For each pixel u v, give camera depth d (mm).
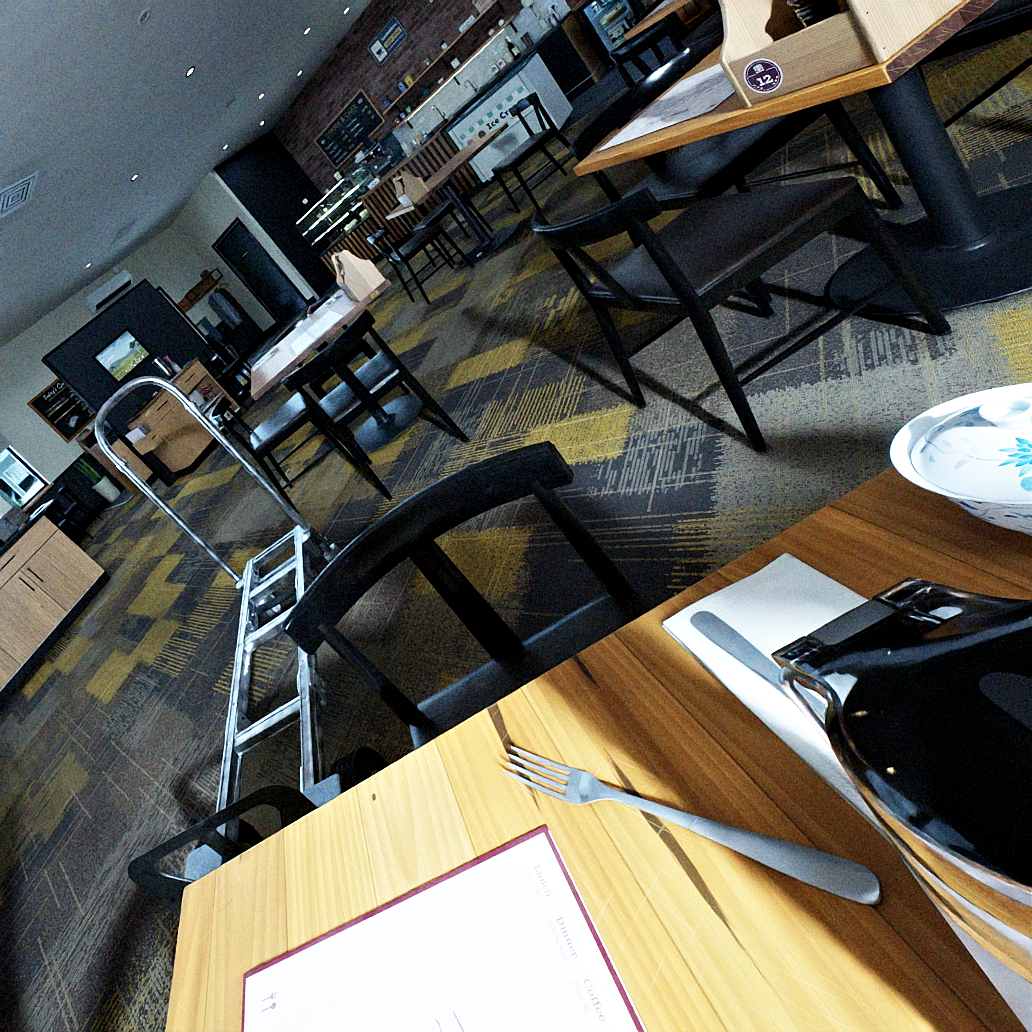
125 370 6193
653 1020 279
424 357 3492
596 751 392
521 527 1684
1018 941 110
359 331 2186
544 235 1406
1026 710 112
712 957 282
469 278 4138
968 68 1864
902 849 127
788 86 987
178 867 1605
